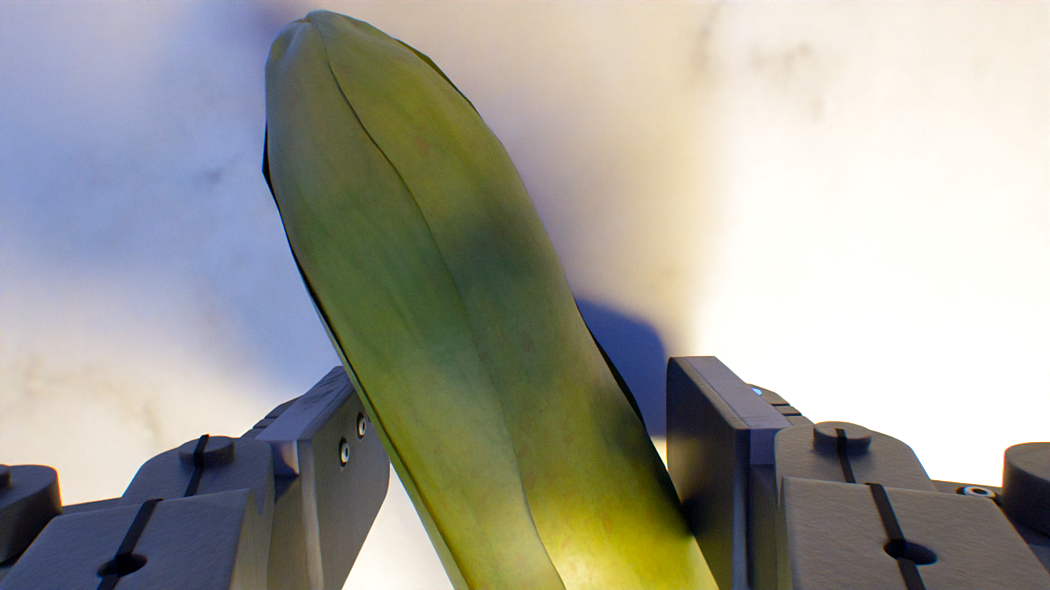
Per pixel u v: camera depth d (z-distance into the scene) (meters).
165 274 0.126
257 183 0.122
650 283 0.116
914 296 0.111
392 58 0.084
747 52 0.111
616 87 0.114
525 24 0.114
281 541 0.070
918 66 0.108
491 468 0.083
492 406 0.082
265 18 0.119
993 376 0.111
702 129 0.113
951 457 0.113
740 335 0.115
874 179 0.110
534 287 0.084
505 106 0.116
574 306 0.092
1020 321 0.110
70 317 0.129
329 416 0.083
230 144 0.122
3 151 0.127
